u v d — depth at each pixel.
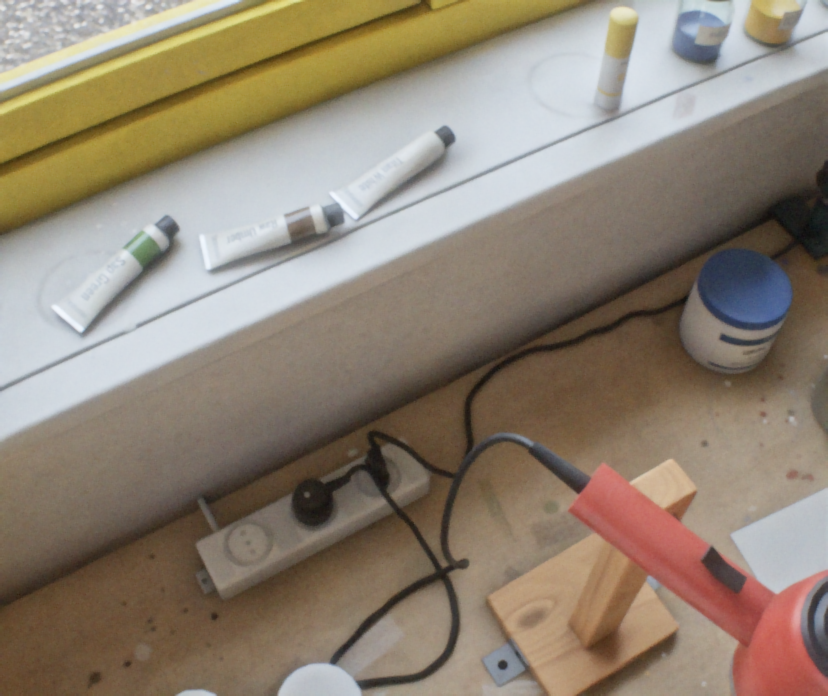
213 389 0.855
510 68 0.903
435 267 0.898
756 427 1.017
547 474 0.987
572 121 0.863
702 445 1.005
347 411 1.012
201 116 0.817
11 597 0.934
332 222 0.774
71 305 0.738
